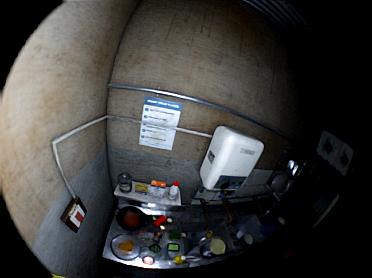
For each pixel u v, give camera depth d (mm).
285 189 700
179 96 527
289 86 508
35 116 108
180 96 527
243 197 935
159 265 435
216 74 509
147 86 521
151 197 683
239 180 561
